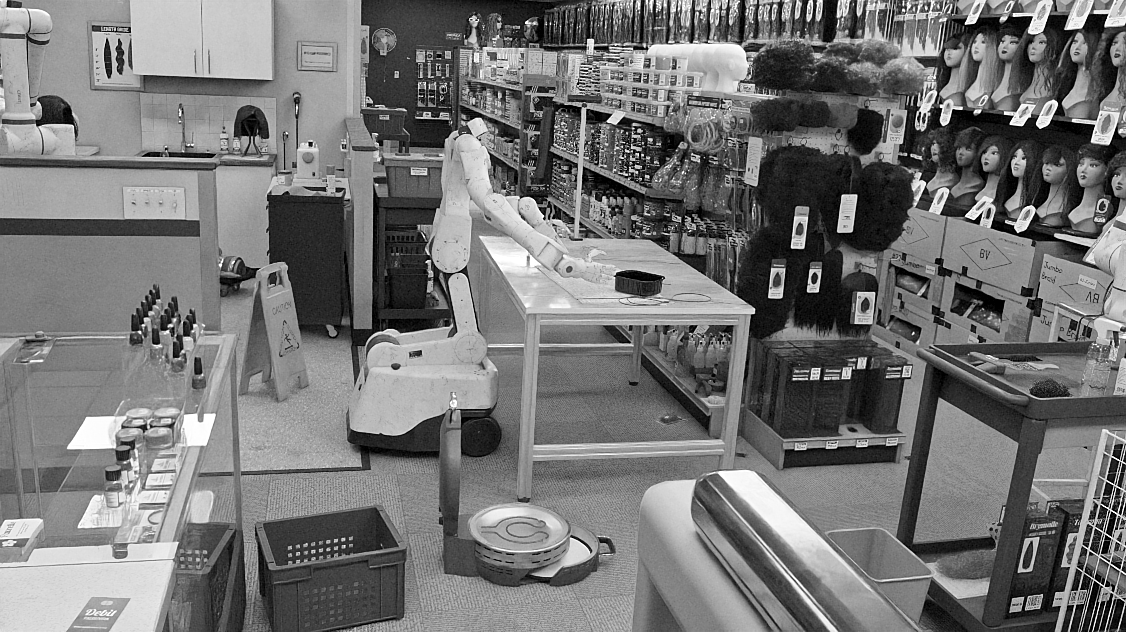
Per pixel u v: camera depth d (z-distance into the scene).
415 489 3.696
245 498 3.529
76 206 3.233
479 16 13.335
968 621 2.713
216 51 6.570
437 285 6.375
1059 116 4.955
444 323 5.717
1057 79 5.034
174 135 6.930
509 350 4.863
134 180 3.256
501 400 4.716
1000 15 5.267
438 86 16.893
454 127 13.672
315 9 6.939
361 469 3.835
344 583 2.716
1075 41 4.794
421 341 4.151
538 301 3.517
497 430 4.001
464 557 3.077
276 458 3.891
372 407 3.913
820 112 3.920
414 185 5.459
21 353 2.202
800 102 3.969
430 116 16.833
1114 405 2.517
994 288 5.165
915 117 6.558
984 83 5.537
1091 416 2.509
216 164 3.303
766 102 3.895
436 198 5.453
